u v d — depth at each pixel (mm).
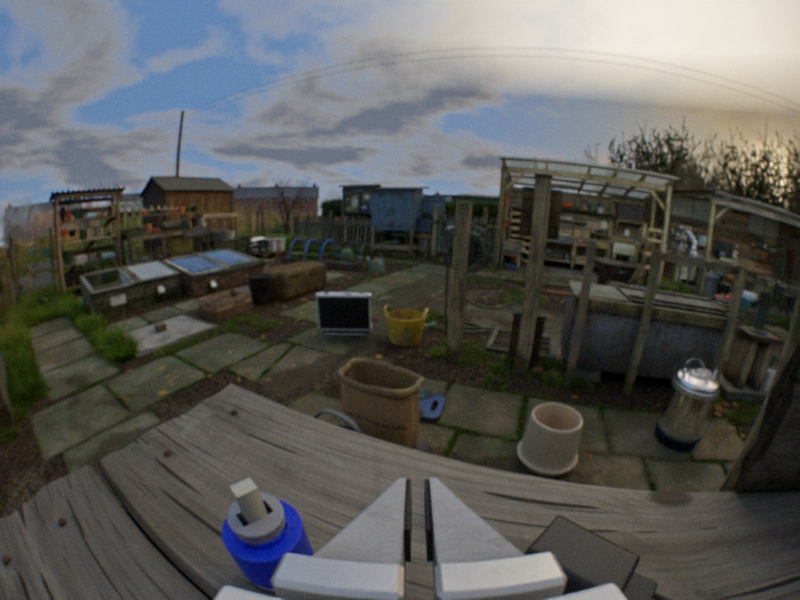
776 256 6020
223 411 254
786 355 157
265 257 6649
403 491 104
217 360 1925
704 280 5180
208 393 1530
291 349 2259
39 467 554
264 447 219
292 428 248
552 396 1870
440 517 87
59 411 919
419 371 2108
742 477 164
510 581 53
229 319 2729
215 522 139
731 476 189
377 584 52
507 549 69
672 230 7053
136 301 2712
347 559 63
